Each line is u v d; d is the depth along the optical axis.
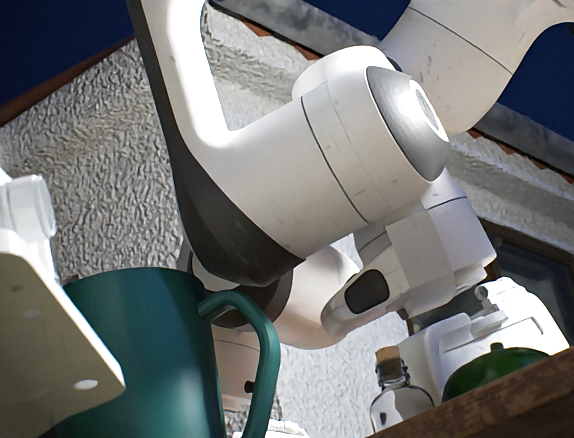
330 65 1.042
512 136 4.537
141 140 3.742
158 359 0.923
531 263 5.043
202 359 0.948
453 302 4.839
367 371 3.637
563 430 0.691
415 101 0.966
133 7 0.996
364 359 3.650
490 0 1.256
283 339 1.274
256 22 3.656
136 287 0.940
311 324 1.263
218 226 0.951
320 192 0.948
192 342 0.946
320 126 0.950
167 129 0.983
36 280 0.458
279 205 0.950
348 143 0.943
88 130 3.746
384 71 0.972
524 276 5.048
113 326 0.926
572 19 1.286
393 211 1.024
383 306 1.015
